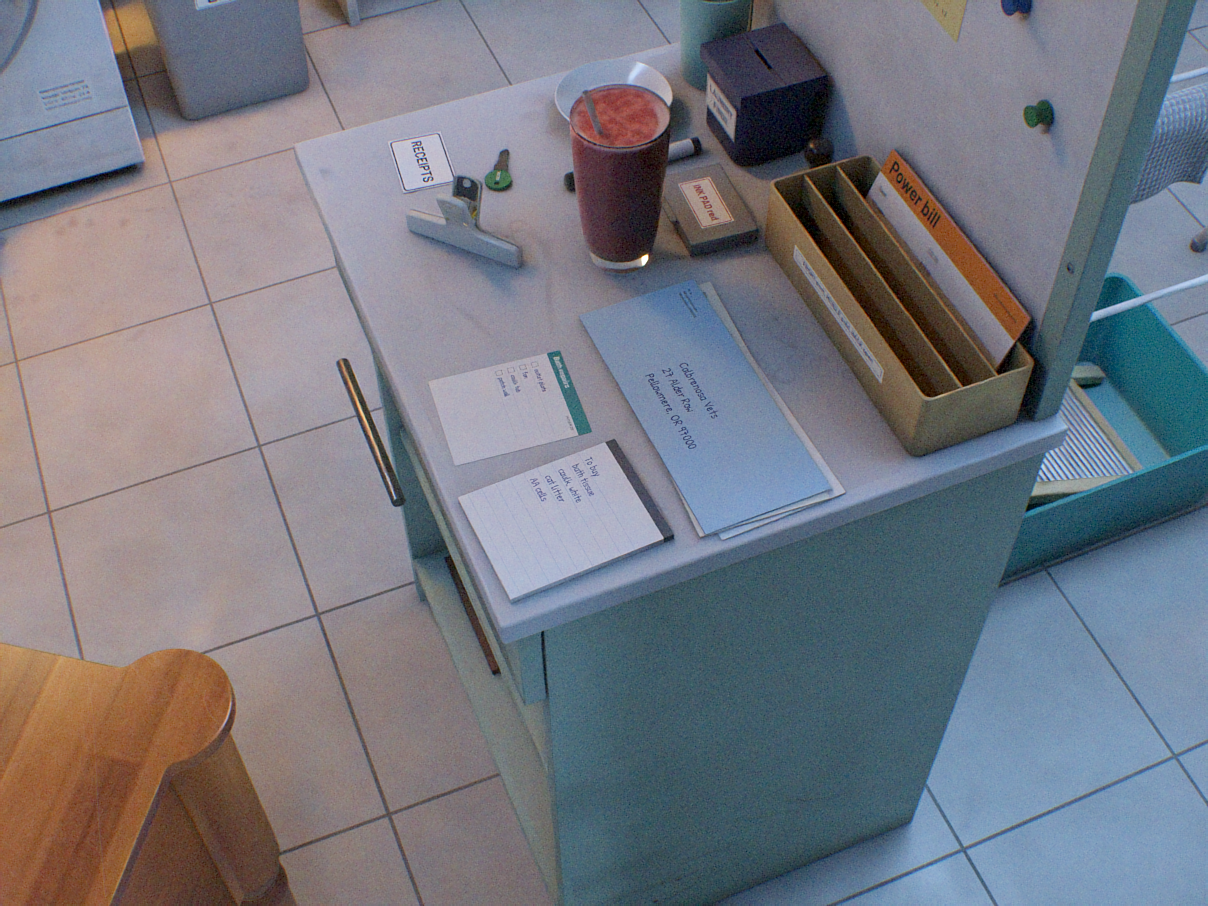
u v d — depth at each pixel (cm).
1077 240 105.4
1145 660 192.7
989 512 127.5
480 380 122.1
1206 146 150.7
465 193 128.1
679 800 146.9
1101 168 100.0
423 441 118.4
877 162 127.9
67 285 235.8
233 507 208.8
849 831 172.9
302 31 256.6
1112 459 205.4
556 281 129.0
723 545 112.1
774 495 114.2
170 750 101.8
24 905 94.8
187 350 227.0
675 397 120.2
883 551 125.1
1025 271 113.5
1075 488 196.5
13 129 234.5
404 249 131.6
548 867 165.9
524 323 126.0
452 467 116.7
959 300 119.8
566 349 124.2
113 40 275.3
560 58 270.1
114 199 248.1
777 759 148.8
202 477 212.1
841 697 143.7
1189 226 242.8
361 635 196.0
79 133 240.2
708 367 122.1
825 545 120.5
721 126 137.6
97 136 242.0
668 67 147.1
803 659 134.3
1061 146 103.8
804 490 114.4
